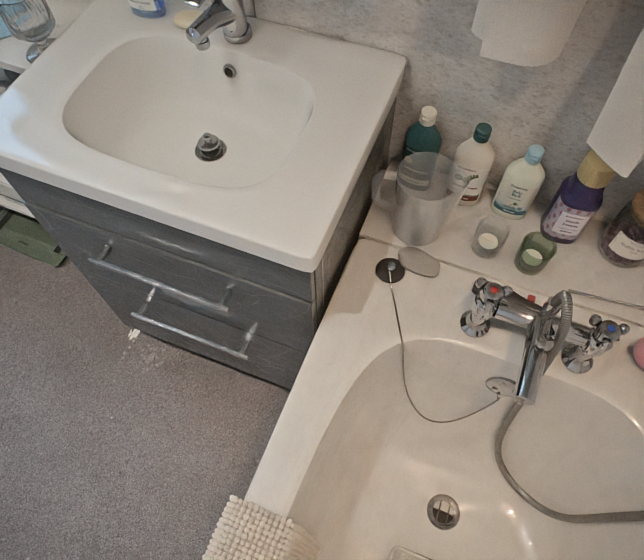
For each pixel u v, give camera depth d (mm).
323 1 886
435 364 995
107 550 1281
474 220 1052
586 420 938
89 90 902
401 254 987
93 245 1015
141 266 1012
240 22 887
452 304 962
